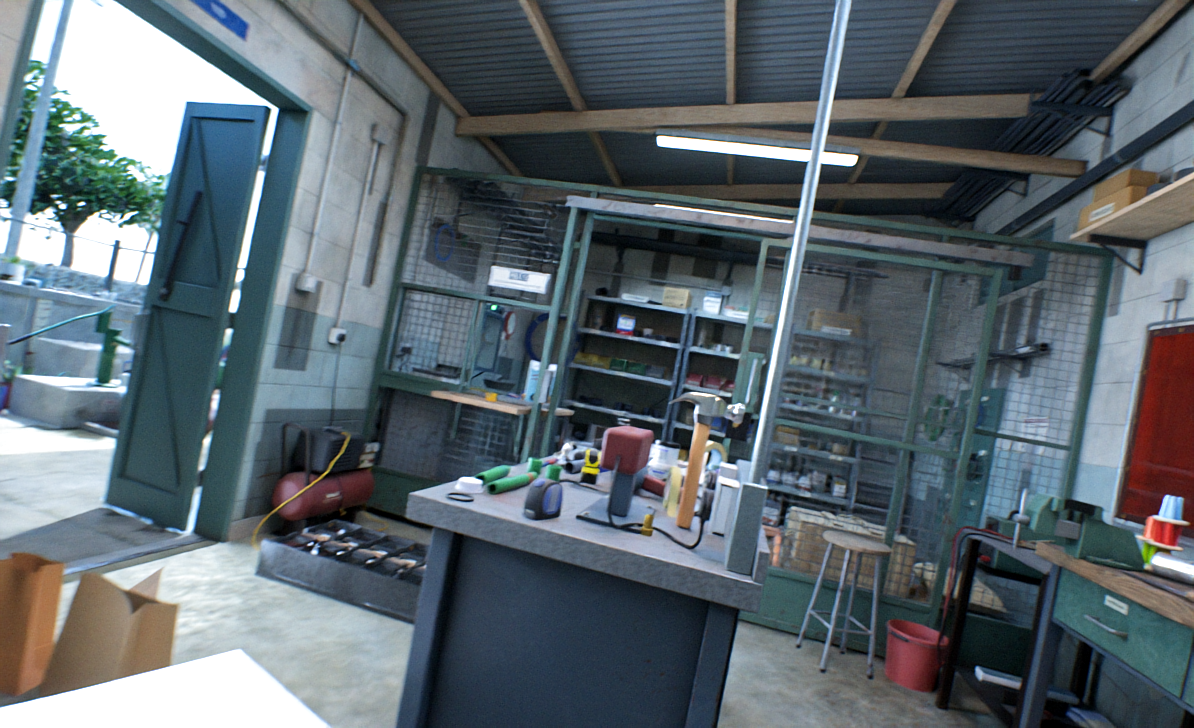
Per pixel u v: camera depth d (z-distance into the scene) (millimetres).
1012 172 4356
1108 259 2899
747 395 3153
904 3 2814
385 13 3177
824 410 5699
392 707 1817
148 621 1393
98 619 1421
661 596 969
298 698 1765
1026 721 1787
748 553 904
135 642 1368
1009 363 3836
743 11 2974
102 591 1450
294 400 3138
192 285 2902
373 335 3714
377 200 3498
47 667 1446
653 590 972
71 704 851
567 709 993
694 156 4768
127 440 2976
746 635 2984
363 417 3773
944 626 2732
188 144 2996
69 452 3784
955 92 3560
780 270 5865
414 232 3939
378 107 3343
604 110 3934
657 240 5790
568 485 1370
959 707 2593
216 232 2904
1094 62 3142
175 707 896
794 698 2393
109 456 3883
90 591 1462
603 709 980
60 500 2936
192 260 2937
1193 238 2366
